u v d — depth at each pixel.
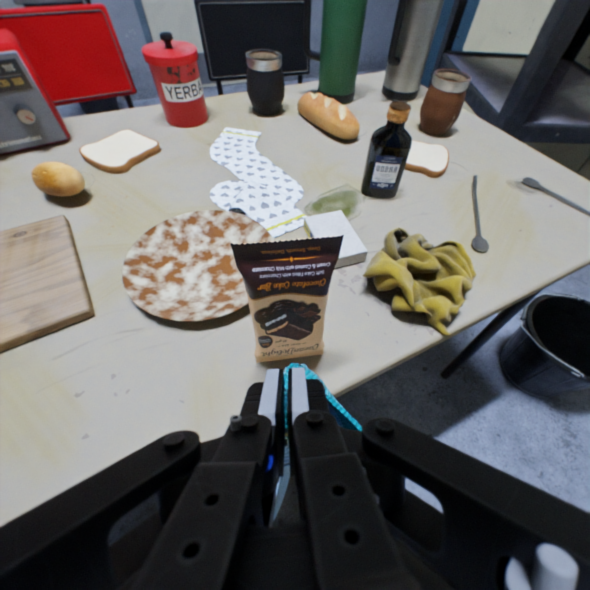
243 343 0.356
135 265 0.397
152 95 2.386
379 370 0.348
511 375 1.115
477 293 0.418
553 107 0.987
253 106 0.690
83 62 0.933
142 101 2.360
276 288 0.229
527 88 0.808
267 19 1.068
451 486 0.061
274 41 1.117
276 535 0.054
